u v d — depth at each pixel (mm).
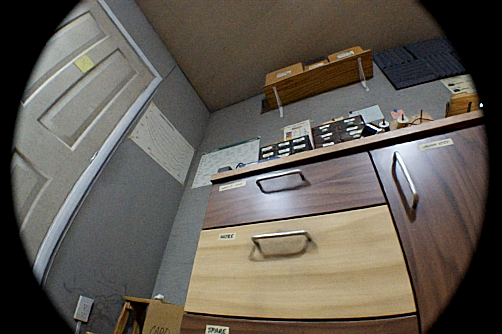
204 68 2091
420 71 1403
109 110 1264
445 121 467
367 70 1610
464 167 397
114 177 1214
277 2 1594
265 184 621
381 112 1377
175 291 1205
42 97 886
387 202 447
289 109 1850
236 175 683
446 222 358
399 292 330
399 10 1496
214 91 2287
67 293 820
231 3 1624
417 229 378
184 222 1536
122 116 1351
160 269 1356
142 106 1532
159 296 1018
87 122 1122
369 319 340
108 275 1039
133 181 1335
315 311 372
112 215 1150
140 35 1629
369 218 435
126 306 1012
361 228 430
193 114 2150
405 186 440
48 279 758
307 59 1941
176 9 1674
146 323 777
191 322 454
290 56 1935
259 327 394
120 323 951
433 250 343
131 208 1278
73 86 1068
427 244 354
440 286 302
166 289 1239
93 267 978
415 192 385
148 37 1719
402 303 318
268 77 1903
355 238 423
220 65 2057
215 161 1840
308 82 1748
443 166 424
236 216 594
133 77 1508
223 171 743
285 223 515
